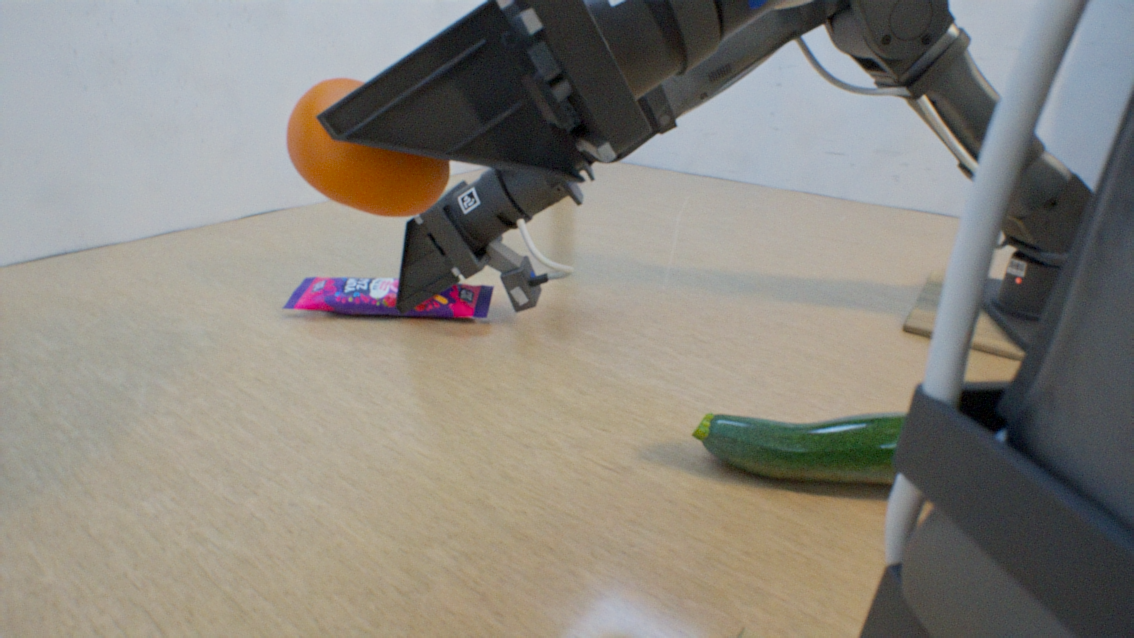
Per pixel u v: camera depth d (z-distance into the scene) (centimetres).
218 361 51.5
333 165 23.4
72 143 71.6
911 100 54.4
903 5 46.8
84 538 33.5
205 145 83.2
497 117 23.6
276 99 89.5
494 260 57.5
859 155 110.2
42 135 69.4
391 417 44.9
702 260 79.4
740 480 39.8
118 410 44.6
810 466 37.9
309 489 37.7
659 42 25.3
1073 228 56.8
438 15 109.4
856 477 37.8
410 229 55.1
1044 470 9.8
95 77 71.7
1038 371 10.7
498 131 24.1
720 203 107.7
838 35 53.3
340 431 43.2
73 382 47.8
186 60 78.8
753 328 61.0
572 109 26.5
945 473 11.2
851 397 49.6
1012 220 59.3
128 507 35.7
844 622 30.2
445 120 23.4
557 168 25.2
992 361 56.2
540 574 32.3
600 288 69.4
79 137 72.0
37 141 69.2
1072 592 9.0
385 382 49.4
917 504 13.1
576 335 58.3
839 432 38.1
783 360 55.1
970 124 52.5
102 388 47.2
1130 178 8.4
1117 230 8.6
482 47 22.7
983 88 51.3
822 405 48.4
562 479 39.3
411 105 22.9
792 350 56.9
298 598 30.5
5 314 58.3
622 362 53.7
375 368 51.3
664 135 131.8
